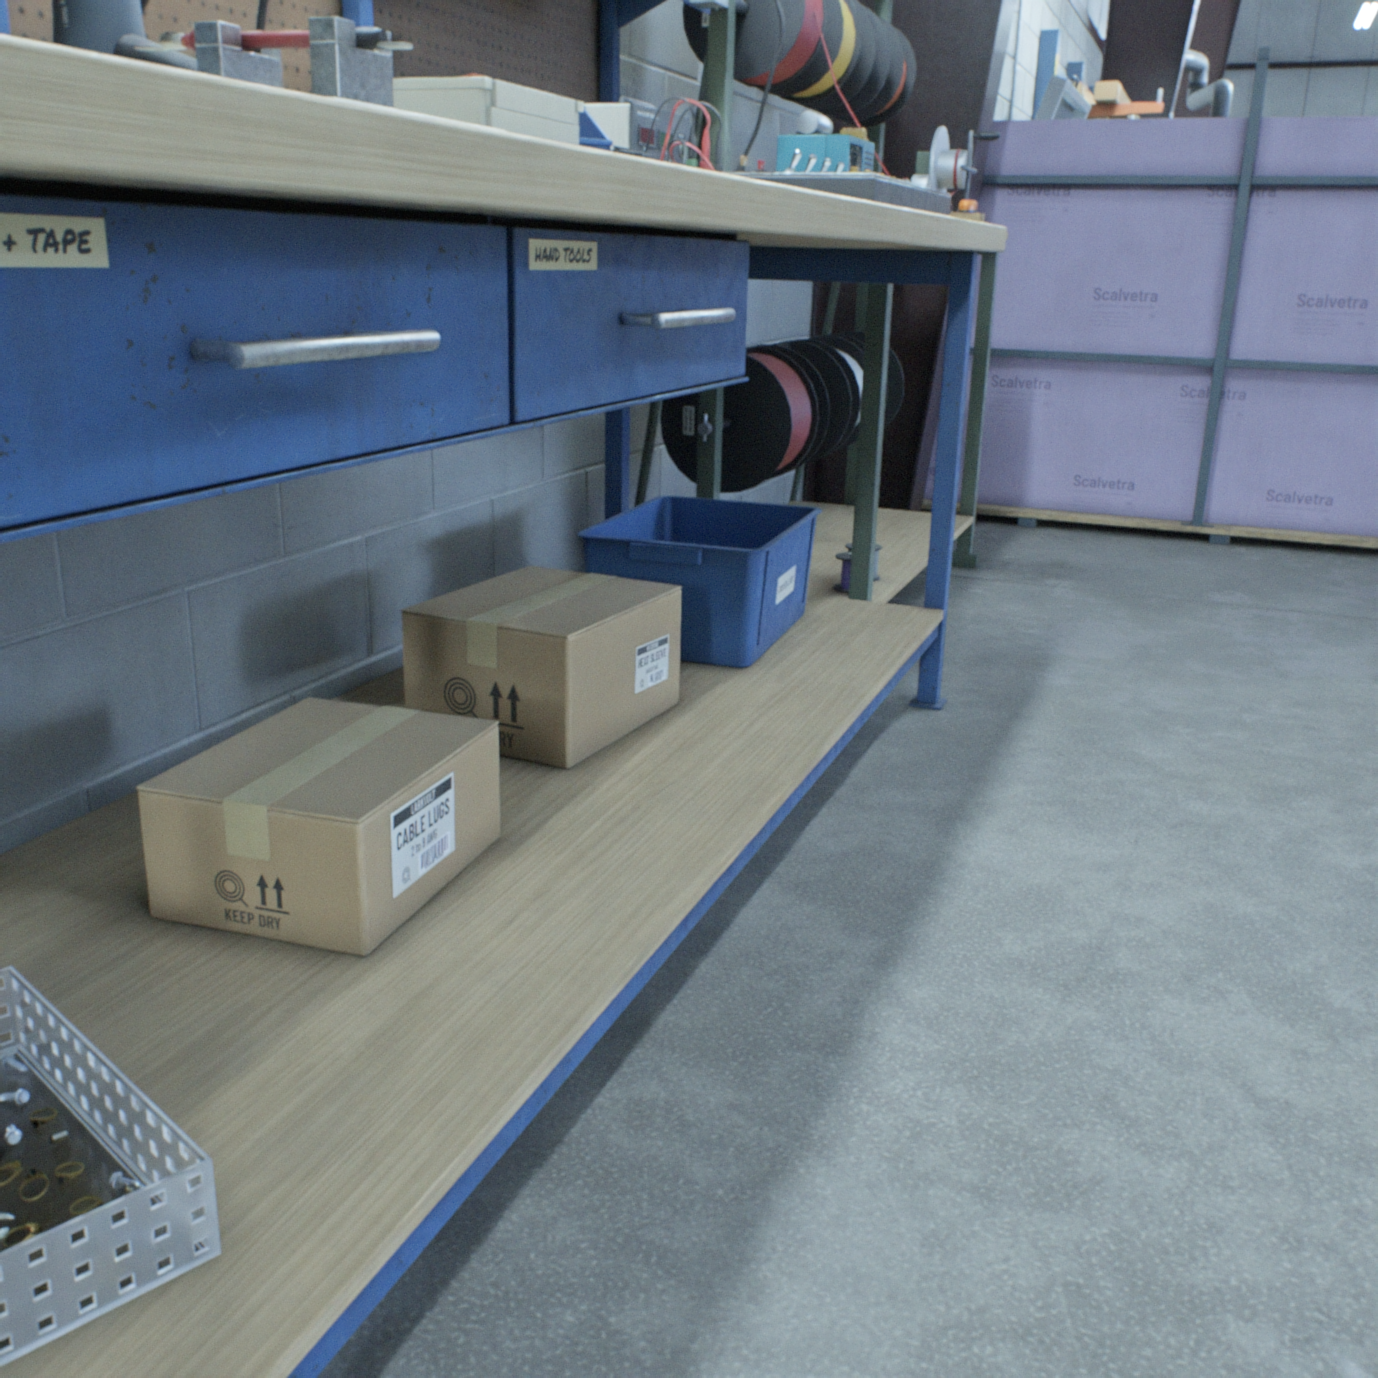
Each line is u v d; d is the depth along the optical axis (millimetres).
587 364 1044
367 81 853
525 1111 1121
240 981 1233
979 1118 1399
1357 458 4242
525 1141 1344
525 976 1254
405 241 797
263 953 1283
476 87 1049
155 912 1338
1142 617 3432
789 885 1909
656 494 3247
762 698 2066
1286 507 4360
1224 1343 1116
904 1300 1152
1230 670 2996
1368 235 4041
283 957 1276
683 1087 1438
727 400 2887
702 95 2630
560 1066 1177
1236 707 2742
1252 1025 1586
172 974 1242
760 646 2257
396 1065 1112
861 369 3535
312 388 734
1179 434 4405
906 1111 1408
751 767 1785
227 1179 972
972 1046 1528
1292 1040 1558
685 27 2730
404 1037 1152
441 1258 1185
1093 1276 1185
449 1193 1012
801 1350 1096
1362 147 3976
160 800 1296
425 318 827
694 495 3486
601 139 1379
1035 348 4479
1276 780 2354
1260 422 4308
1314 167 4035
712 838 1563
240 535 1867
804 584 2505
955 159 3387
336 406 756
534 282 949
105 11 1060
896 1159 1332
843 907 1848
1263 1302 1161
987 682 2863
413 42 2047
